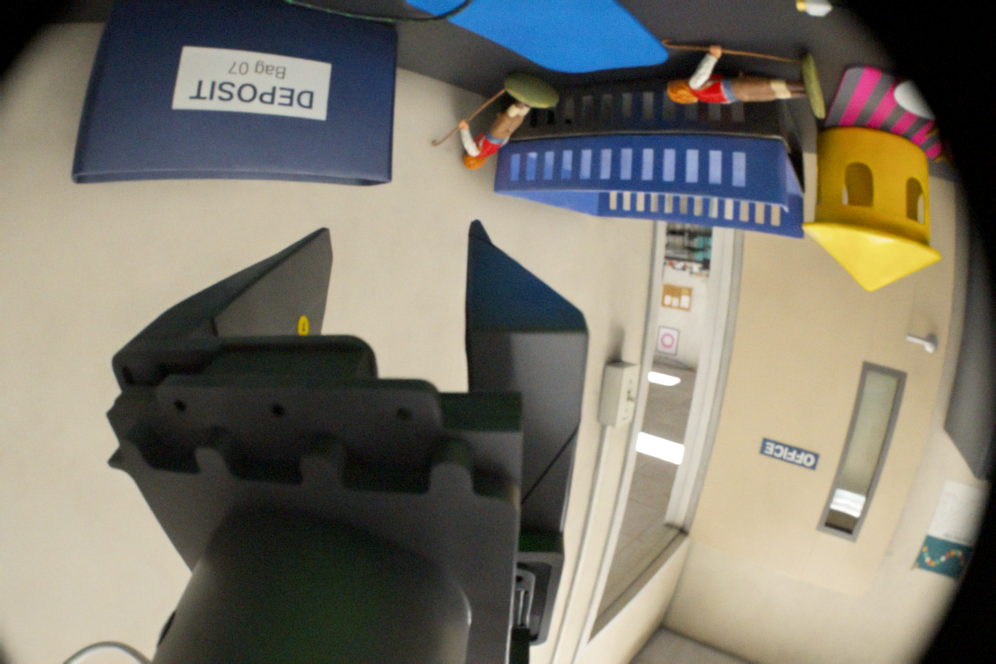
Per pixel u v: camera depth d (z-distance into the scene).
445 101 0.515
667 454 5.386
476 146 0.523
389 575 0.073
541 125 0.495
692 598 2.074
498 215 0.623
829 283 1.347
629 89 0.412
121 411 0.079
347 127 0.338
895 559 1.296
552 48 0.359
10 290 0.253
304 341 0.082
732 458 1.726
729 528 1.751
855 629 1.411
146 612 0.385
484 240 0.125
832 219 0.379
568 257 0.758
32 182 0.243
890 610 1.282
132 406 0.080
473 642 0.097
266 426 0.075
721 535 1.779
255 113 0.288
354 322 0.507
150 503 0.083
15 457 0.276
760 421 1.624
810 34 0.207
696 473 1.886
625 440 1.091
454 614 0.079
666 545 1.840
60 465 0.310
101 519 0.344
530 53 0.377
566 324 0.082
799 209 0.499
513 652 0.112
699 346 9.833
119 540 0.359
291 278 0.129
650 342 1.043
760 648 1.786
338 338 0.082
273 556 0.069
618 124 0.430
